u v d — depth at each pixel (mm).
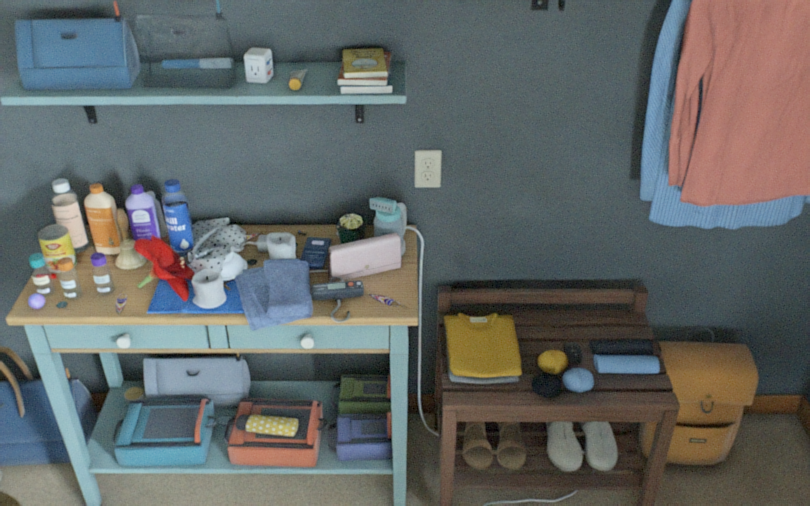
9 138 2261
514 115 2205
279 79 2036
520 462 2444
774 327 2604
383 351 2143
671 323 2600
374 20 2064
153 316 2054
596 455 2430
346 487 2570
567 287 2525
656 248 2441
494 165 2291
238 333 2110
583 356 2320
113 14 2063
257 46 2106
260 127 2234
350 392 2574
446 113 2204
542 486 2392
